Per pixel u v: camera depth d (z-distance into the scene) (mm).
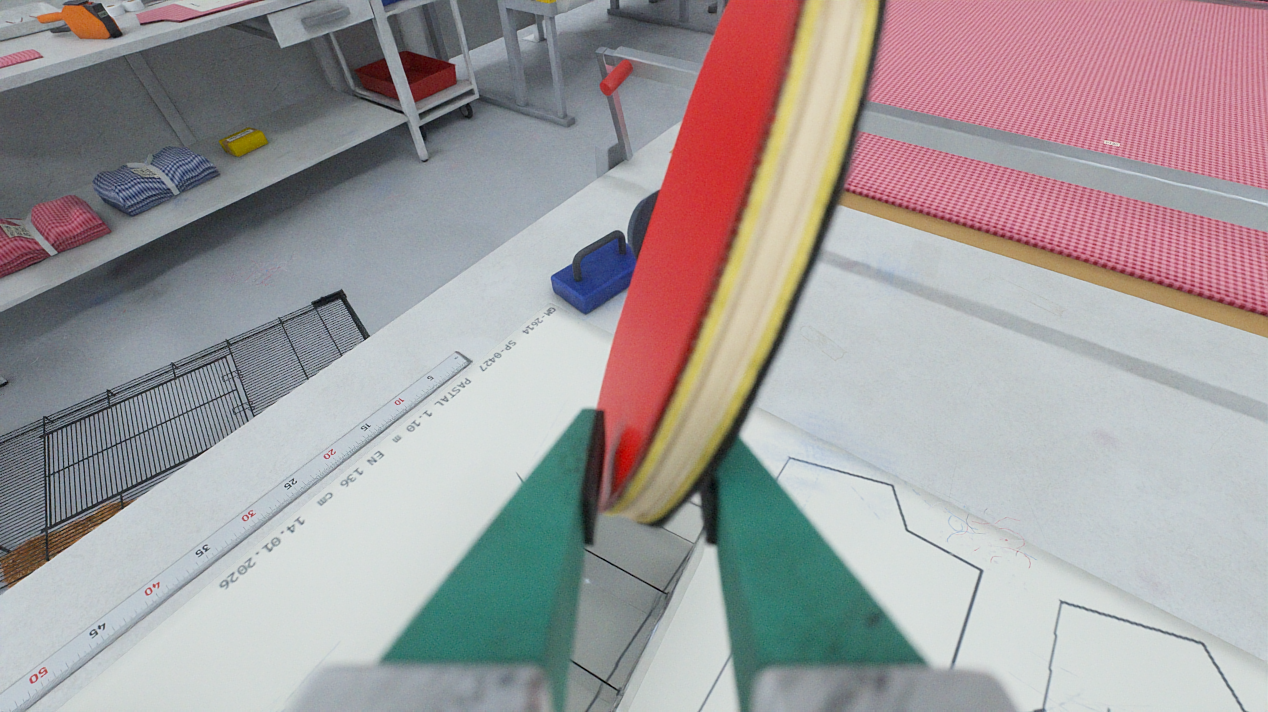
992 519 573
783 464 626
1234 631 492
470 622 65
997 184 995
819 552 76
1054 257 860
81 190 2363
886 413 670
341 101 2912
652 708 469
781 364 730
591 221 975
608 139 1100
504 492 615
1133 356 717
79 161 2410
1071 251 858
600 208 1002
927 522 573
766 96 73
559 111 3138
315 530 592
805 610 66
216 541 585
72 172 2406
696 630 510
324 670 56
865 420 664
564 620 75
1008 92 1258
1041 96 1238
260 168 2437
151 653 513
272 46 2815
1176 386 681
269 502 615
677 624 514
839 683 54
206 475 644
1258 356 709
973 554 549
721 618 516
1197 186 565
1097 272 832
